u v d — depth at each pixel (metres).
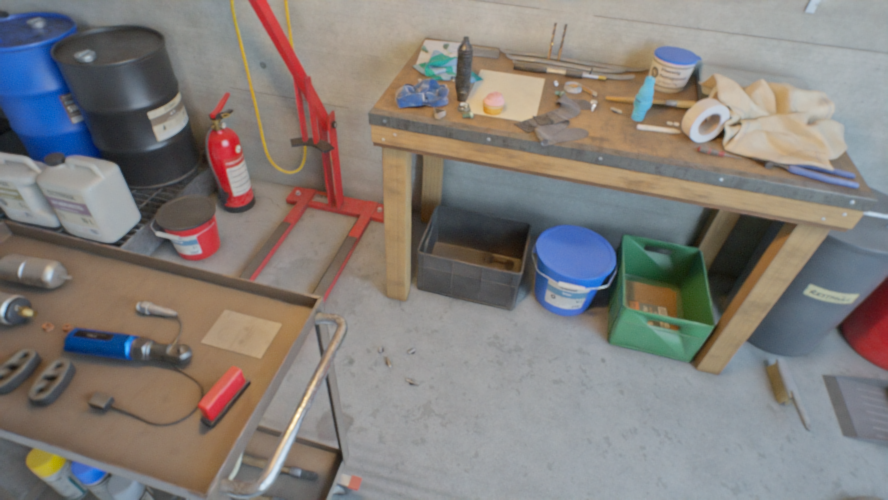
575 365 1.829
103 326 0.932
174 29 2.127
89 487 1.208
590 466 1.559
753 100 1.452
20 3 2.250
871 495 1.529
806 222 1.316
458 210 2.121
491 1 1.725
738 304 1.606
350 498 1.461
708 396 1.757
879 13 1.469
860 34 1.513
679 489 1.519
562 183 2.120
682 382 1.795
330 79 2.087
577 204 2.169
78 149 2.273
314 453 1.423
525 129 1.393
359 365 1.792
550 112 1.453
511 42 1.797
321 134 2.123
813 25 1.529
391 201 1.686
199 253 2.111
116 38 2.070
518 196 2.223
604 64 1.728
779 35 1.569
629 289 2.082
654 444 1.620
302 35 1.991
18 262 0.970
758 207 1.313
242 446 0.768
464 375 1.779
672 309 2.005
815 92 1.452
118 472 0.728
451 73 1.638
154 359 0.885
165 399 0.830
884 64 1.547
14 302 0.904
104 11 2.160
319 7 1.898
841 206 1.247
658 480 1.536
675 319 1.726
